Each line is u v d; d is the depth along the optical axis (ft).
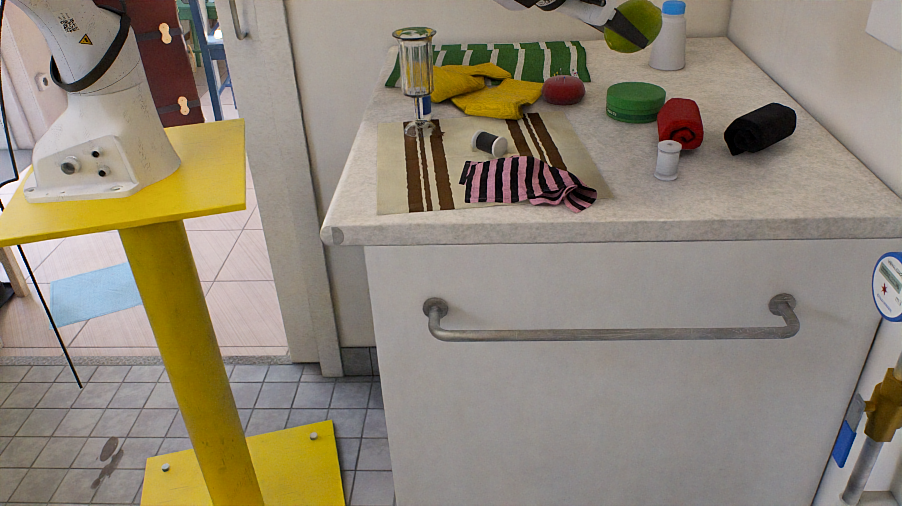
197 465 5.382
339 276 5.678
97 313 7.181
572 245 2.632
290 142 5.006
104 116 3.185
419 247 2.661
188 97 10.006
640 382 2.995
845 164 2.879
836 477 3.161
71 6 2.884
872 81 2.821
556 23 4.525
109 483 5.314
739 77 3.825
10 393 6.214
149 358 6.534
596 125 3.328
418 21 4.550
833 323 2.788
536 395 3.057
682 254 2.636
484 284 2.744
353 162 3.082
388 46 4.645
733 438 3.161
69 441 5.695
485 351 2.930
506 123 3.385
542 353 2.925
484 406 3.104
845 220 2.532
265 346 6.645
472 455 3.280
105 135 3.193
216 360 4.172
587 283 2.724
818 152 2.985
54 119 11.122
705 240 2.607
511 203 2.699
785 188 2.722
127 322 7.041
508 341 2.896
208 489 4.694
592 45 4.435
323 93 4.839
